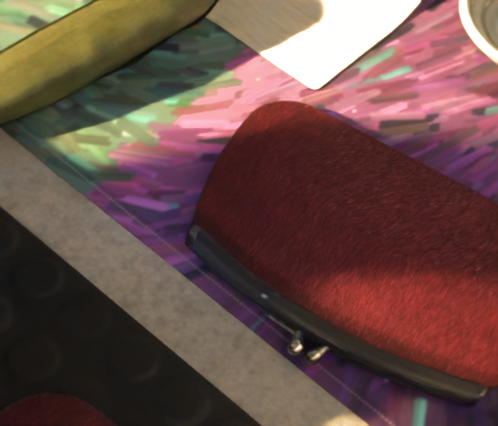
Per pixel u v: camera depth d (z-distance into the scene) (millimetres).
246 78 471
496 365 389
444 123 475
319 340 385
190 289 399
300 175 424
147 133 442
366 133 451
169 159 435
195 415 363
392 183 430
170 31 450
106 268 398
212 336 388
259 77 473
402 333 388
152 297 394
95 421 347
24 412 344
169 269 403
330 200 419
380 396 384
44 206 411
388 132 466
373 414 379
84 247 403
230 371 381
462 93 489
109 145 434
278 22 495
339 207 417
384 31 504
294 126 442
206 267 406
